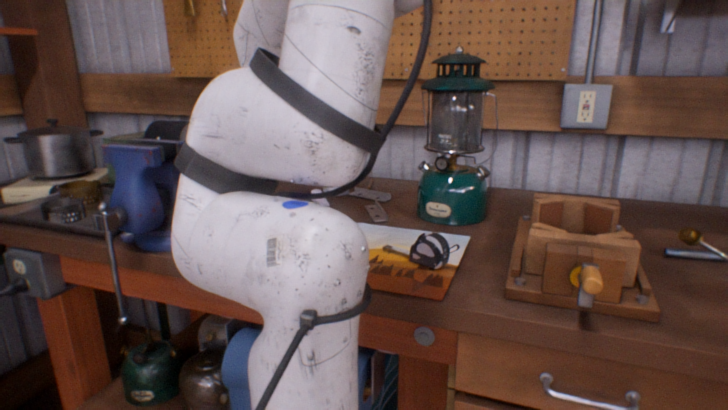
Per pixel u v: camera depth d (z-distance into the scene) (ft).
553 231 2.347
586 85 3.650
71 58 5.553
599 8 3.514
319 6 1.111
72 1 5.608
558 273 2.134
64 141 4.435
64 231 3.200
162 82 5.255
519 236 2.885
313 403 1.204
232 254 1.153
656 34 3.612
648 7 3.582
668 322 2.056
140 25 5.308
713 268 2.583
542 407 2.249
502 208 3.646
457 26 3.922
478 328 2.175
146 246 2.861
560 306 2.174
